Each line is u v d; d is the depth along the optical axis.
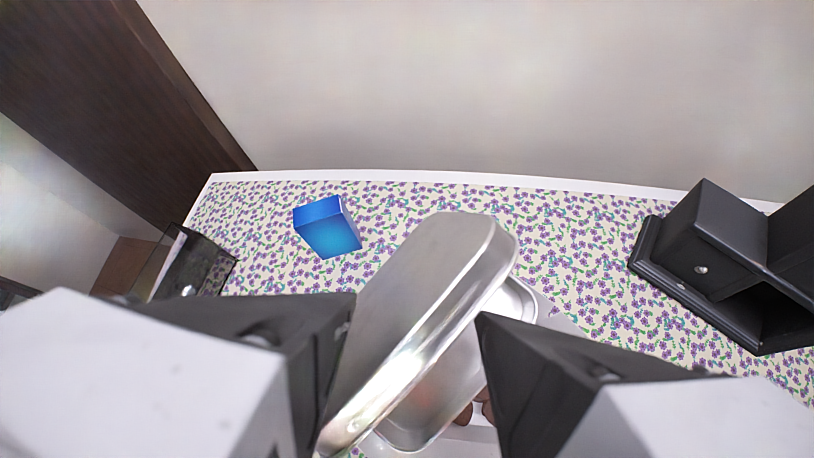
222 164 0.614
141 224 1.272
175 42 0.377
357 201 0.462
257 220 0.477
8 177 0.919
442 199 0.439
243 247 0.451
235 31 0.363
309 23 0.350
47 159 0.798
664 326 0.289
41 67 0.364
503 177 0.445
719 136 0.353
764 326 0.235
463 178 0.455
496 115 0.449
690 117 0.346
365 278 0.391
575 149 0.472
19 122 0.530
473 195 0.434
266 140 0.588
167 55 0.384
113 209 1.160
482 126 0.476
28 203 1.028
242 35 0.369
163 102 0.449
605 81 0.346
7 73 0.371
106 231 1.517
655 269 0.309
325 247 0.387
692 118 0.346
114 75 0.389
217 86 0.463
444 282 0.077
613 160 0.470
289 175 0.522
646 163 0.453
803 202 0.173
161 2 0.313
